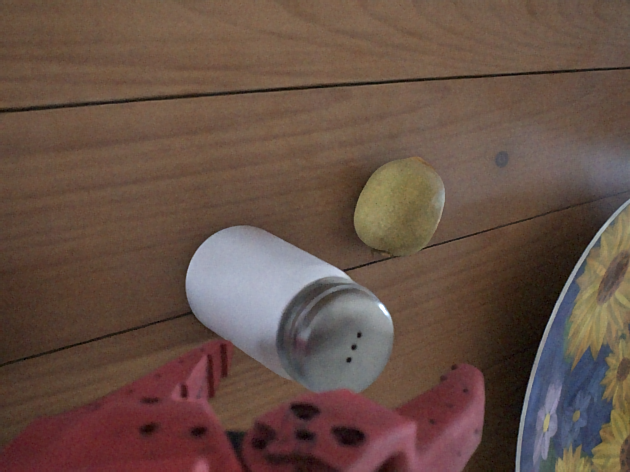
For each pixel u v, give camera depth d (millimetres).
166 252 233
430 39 293
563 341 351
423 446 95
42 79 198
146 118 220
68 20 200
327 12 257
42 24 195
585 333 392
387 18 276
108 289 222
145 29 215
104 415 82
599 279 367
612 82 390
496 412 373
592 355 404
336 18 260
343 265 284
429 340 327
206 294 211
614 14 380
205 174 237
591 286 360
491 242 343
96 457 70
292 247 205
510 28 325
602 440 432
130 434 75
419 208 250
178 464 51
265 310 170
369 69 275
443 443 100
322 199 271
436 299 325
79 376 221
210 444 73
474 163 325
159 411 82
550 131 359
